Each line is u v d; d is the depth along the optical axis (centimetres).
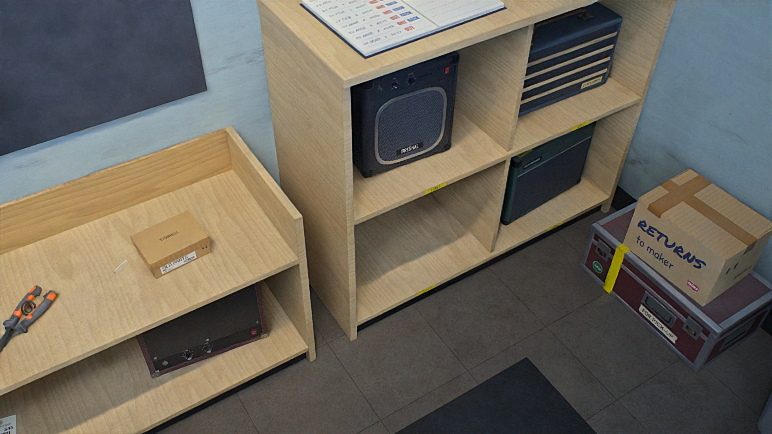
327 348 216.2
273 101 195.8
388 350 216.0
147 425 188.9
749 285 210.1
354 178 194.8
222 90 188.1
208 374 200.2
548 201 252.1
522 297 231.2
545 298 231.0
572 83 218.1
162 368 198.0
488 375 210.1
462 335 220.2
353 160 196.2
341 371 210.5
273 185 179.0
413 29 162.3
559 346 217.8
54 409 191.9
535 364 213.0
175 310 168.3
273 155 211.9
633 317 226.0
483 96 203.6
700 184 211.1
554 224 244.0
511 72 188.5
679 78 215.1
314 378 208.7
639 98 223.6
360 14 166.8
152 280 174.7
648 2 208.0
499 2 171.7
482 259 232.1
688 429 198.5
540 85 210.3
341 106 157.1
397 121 185.6
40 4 148.6
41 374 156.4
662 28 207.2
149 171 189.4
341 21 164.4
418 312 226.4
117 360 203.2
